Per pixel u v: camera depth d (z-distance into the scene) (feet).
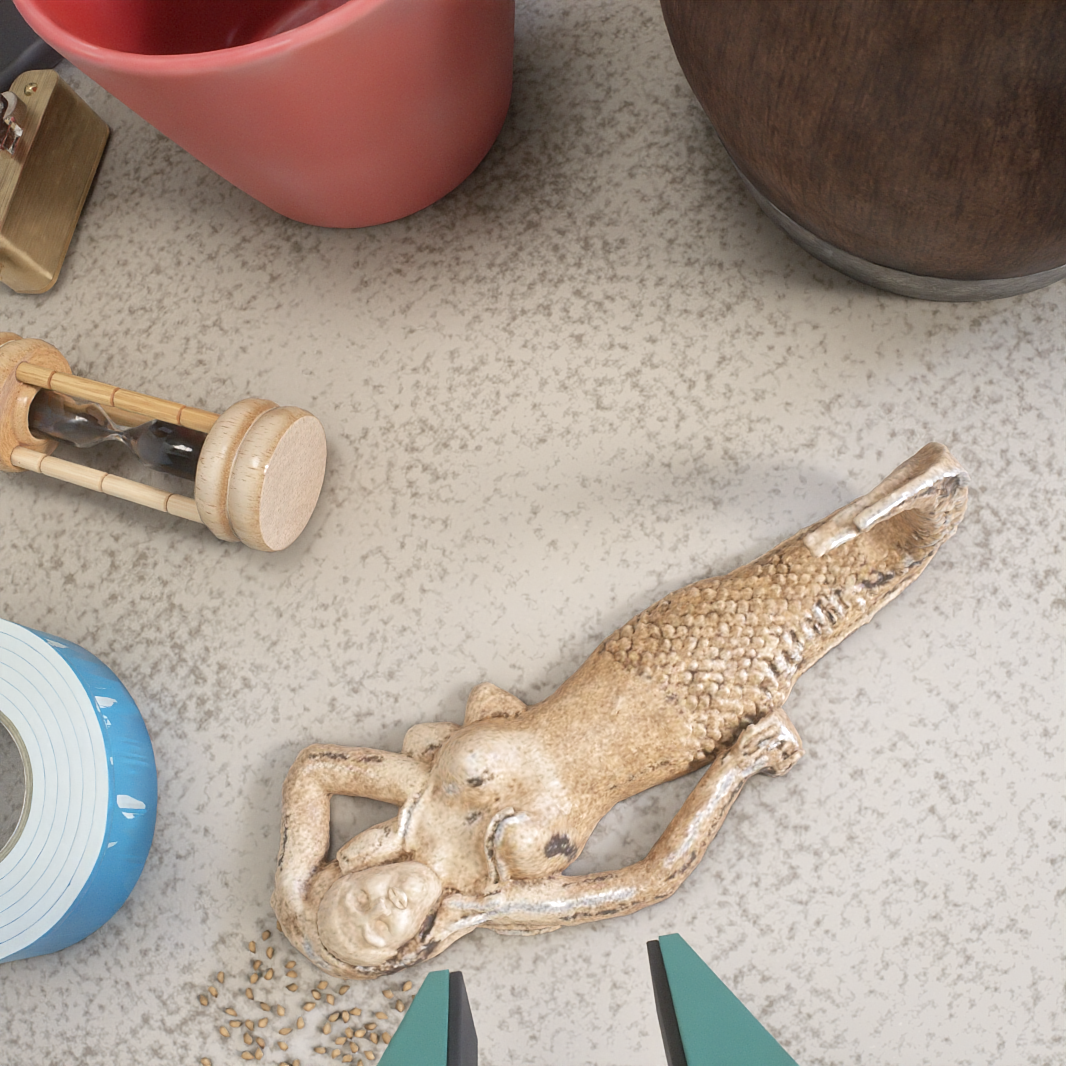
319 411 0.990
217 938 0.908
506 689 0.914
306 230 1.031
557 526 0.935
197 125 0.795
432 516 0.954
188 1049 0.892
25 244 1.004
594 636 0.912
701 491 0.922
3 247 0.983
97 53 0.723
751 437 0.925
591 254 0.981
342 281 1.014
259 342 1.014
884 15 0.601
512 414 0.962
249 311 1.023
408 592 0.941
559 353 0.966
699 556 0.912
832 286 0.941
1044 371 0.897
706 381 0.941
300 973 0.891
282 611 0.955
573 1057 0.845
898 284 0.891
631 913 0.862
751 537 0.908
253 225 1.042
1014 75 0.608
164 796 0.940
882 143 0.678
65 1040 0.909
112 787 0.872
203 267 1.041
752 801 0.863
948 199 0.699
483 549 0.941
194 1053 0.890
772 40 0.670
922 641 0.870
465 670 0.922
